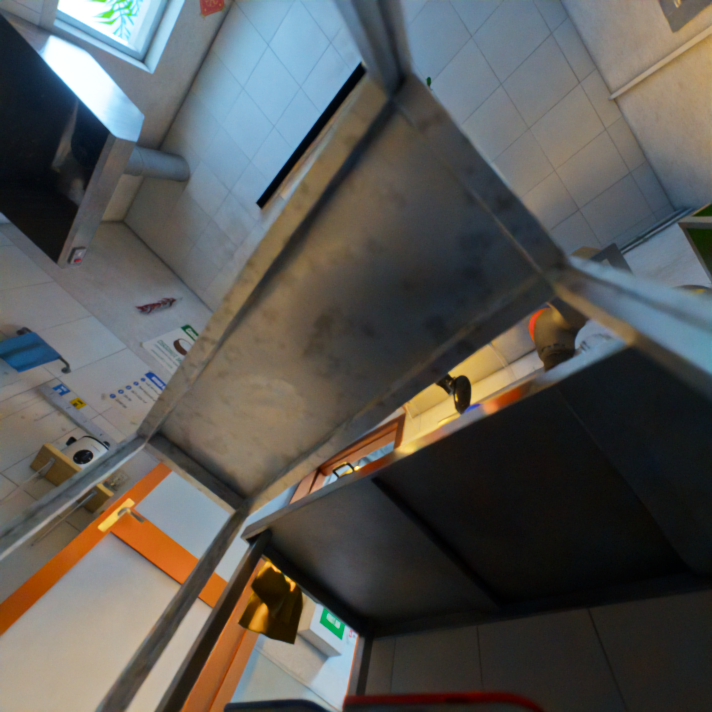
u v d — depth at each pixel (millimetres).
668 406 501
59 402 1612
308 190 426
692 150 1448
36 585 1156
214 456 796
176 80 1993
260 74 1982
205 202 2435
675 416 505
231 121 2140
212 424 743
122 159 1426
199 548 1625
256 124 2114
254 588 878
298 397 645
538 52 1661
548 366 880
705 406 488
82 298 2040
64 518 1417
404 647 925
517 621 780
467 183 382
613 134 1737
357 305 525
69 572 1242
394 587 908
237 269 2631
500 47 1685
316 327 562
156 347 2243
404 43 288
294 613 919
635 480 546
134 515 1439
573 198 1906
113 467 690
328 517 830
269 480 782
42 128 1655
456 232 442
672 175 1658
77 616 1196
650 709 545
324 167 409
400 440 1944
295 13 1812
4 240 1874
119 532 1413
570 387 498
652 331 202
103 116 1327
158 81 1915
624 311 237
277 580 922
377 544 835
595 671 624
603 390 488
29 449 1458
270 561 925
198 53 1954
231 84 2042
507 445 603
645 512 600
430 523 751
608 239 1958
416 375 517
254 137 2152
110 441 1685
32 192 1821
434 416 1898
